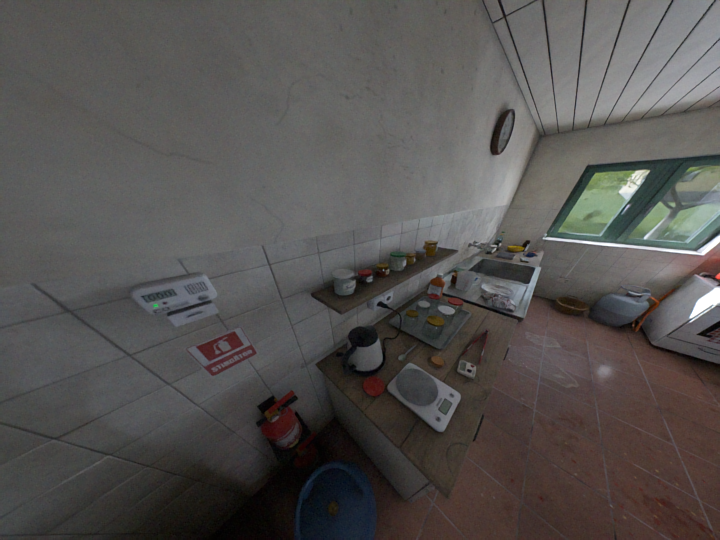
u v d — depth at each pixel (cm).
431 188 87.8
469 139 93.9
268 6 29.7
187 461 55.1
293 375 73.4
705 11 65.7
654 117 154.8
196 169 31.6
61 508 38.1
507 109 111.3
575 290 236.0
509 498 88.6
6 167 21.1
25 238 23.6
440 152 80.6
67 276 27.0
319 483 69.7
